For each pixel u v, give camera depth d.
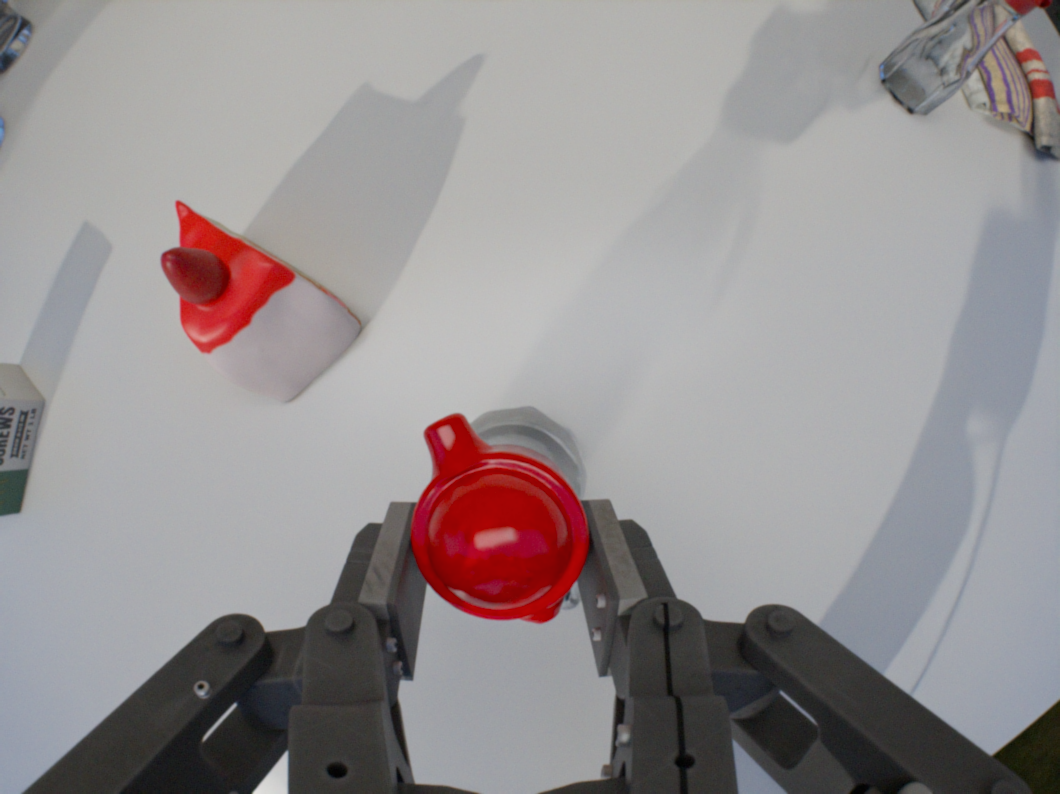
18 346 0.243
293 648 0.067
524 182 0.253
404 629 0.081
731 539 0.244
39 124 0.255
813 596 0.243
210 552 0.240
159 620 0.236
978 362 0.253
